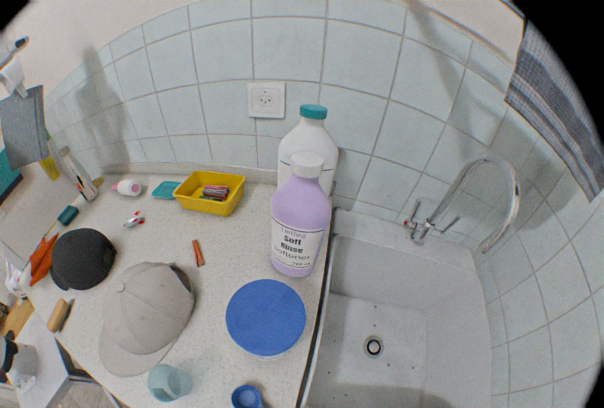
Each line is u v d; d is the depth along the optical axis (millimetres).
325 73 286
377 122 338
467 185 345
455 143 286
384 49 201
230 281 388
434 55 161
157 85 357
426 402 442
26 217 530
